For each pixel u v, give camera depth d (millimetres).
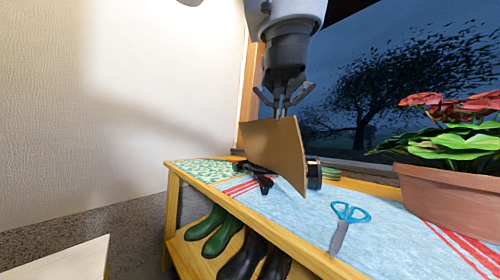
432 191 208
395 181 434
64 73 403
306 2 132
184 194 776
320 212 227
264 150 360
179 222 772
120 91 506
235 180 375
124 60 504
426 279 120
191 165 540
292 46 164
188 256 533
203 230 645
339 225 189
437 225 208
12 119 348
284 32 161
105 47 462
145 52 552
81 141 445
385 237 173
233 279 427
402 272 125
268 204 244
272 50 175
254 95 1006
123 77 508
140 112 563
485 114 202
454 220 192
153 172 631
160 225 687
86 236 481
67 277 152
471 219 180
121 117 517
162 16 584
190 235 611
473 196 176
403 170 243
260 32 172
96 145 474
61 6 385
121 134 523
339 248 146
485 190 165
